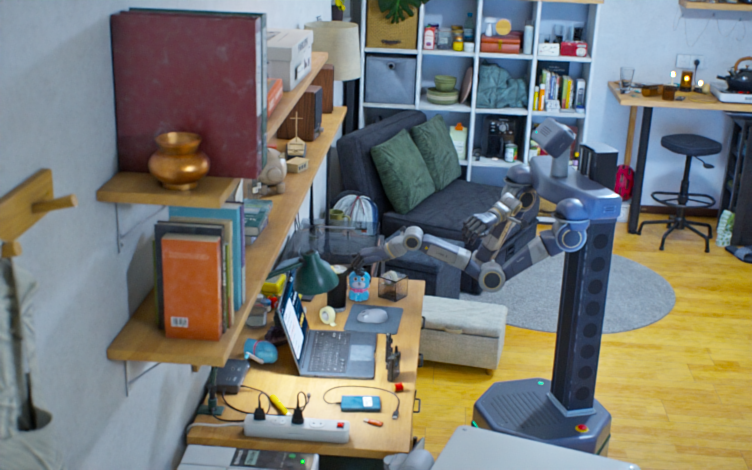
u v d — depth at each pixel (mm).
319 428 2700
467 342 4630
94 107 1928
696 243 6479
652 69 6691
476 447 2457
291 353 3195
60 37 1740
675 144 6201
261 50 2036
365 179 5684
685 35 6598
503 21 6324
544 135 3506
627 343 5059
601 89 6765
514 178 3743
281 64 2845
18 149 1597
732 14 6528
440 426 4246
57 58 1732
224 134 2036
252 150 2043
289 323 3059
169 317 2118
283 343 3247
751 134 6175
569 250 3412
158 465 2542
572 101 6659
